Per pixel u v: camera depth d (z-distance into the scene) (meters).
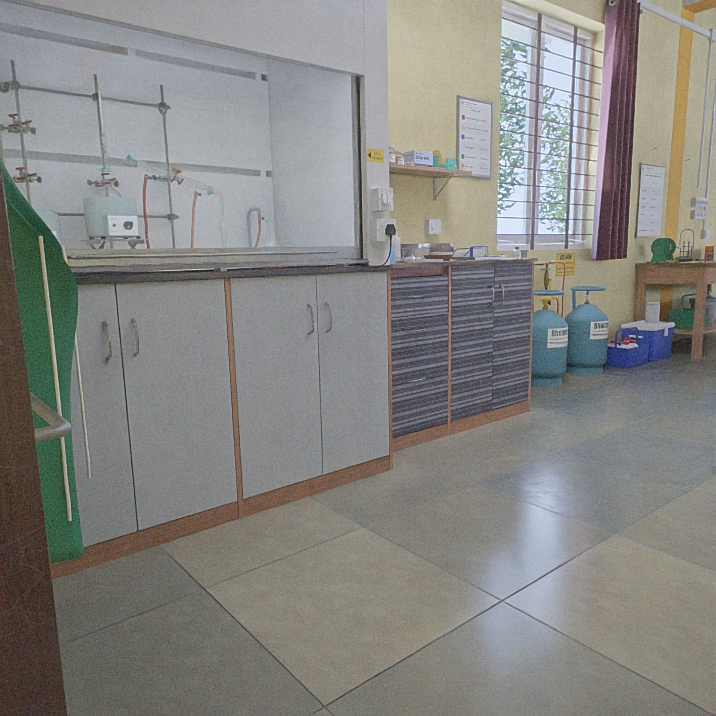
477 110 3.846
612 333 5.289
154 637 1.531
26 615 0.557
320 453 2.395
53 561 1.089
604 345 4.497
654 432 3.113
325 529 2.100
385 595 1.690
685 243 5.953
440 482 2.502
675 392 3.947
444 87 3.659
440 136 3.689
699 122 5.809
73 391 1.784
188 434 2.030
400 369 2.851
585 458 2.751
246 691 1.335
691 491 2.361
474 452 2.863
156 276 1.883
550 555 1.891
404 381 2.878
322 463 2.411
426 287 2.892
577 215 5.057
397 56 3.403
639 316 5.431
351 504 2.303
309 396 2.327
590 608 1.612
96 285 1.787
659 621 1.552
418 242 3.684
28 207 1.213
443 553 1.917
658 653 1.432
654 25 5.075
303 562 1.880
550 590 1.699
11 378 0.525
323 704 1.291
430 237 3.743
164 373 1.951
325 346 2.345
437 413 3.053
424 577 1.779
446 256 3.043
